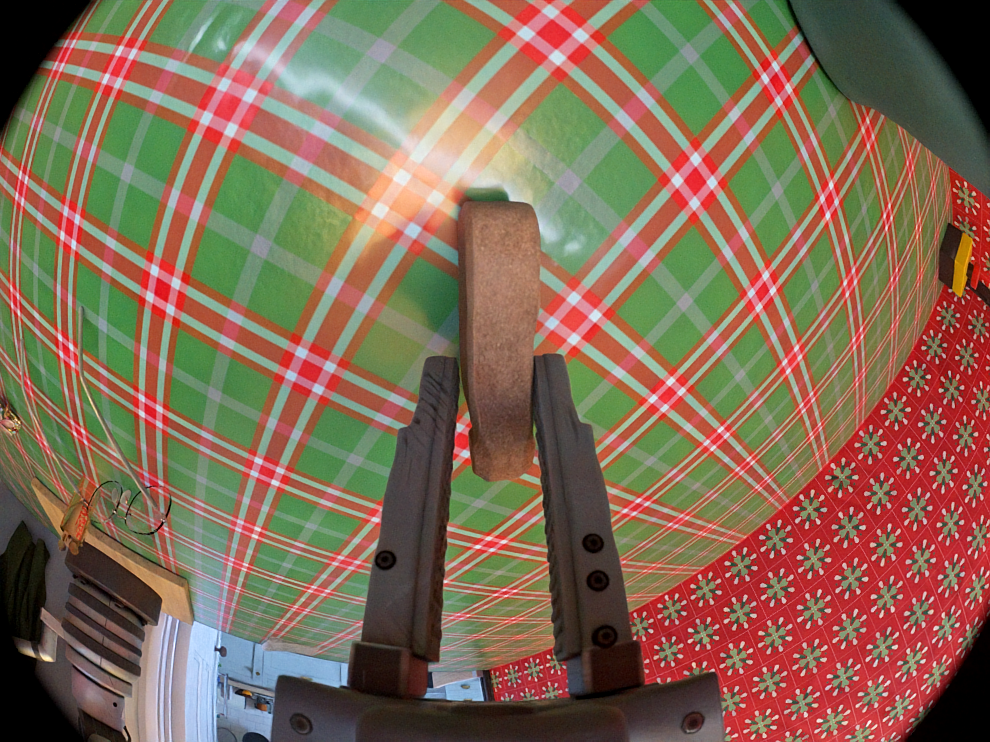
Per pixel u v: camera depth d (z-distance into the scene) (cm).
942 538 13.6
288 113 8.8
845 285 17.3
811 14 5.0
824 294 17.5
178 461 16.7
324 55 7.9
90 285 9.3
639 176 12.3
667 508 28.4
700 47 8.8
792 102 9.9
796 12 5.8
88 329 10.4
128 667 14.4
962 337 17.4
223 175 9.4
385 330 14.6
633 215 13.3
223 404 15.1
